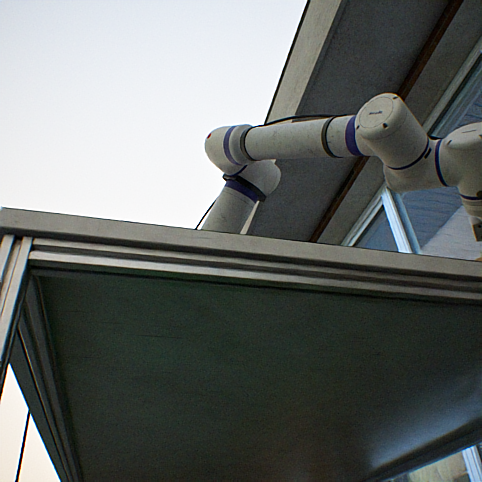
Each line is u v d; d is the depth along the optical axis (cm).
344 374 89.5
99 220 52.3
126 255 51.9
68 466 130.3
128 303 62.9
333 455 149.3
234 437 123.0
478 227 92.8
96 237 50.9
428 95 225.2
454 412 118.0
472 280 63.2
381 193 274.6
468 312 71.1
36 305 55.8
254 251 55.3
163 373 83.9
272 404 102.0
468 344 81.5
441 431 134.2
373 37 209.5
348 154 95.6
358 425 120.7
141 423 108.2
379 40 210.9
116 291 60.3
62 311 63.7
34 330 61.3
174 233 53.9
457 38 200.3
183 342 73.9
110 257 51.7
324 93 233.1
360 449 144.9
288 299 64.6
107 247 51.5
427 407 111.9
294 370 86.4
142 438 119.1
